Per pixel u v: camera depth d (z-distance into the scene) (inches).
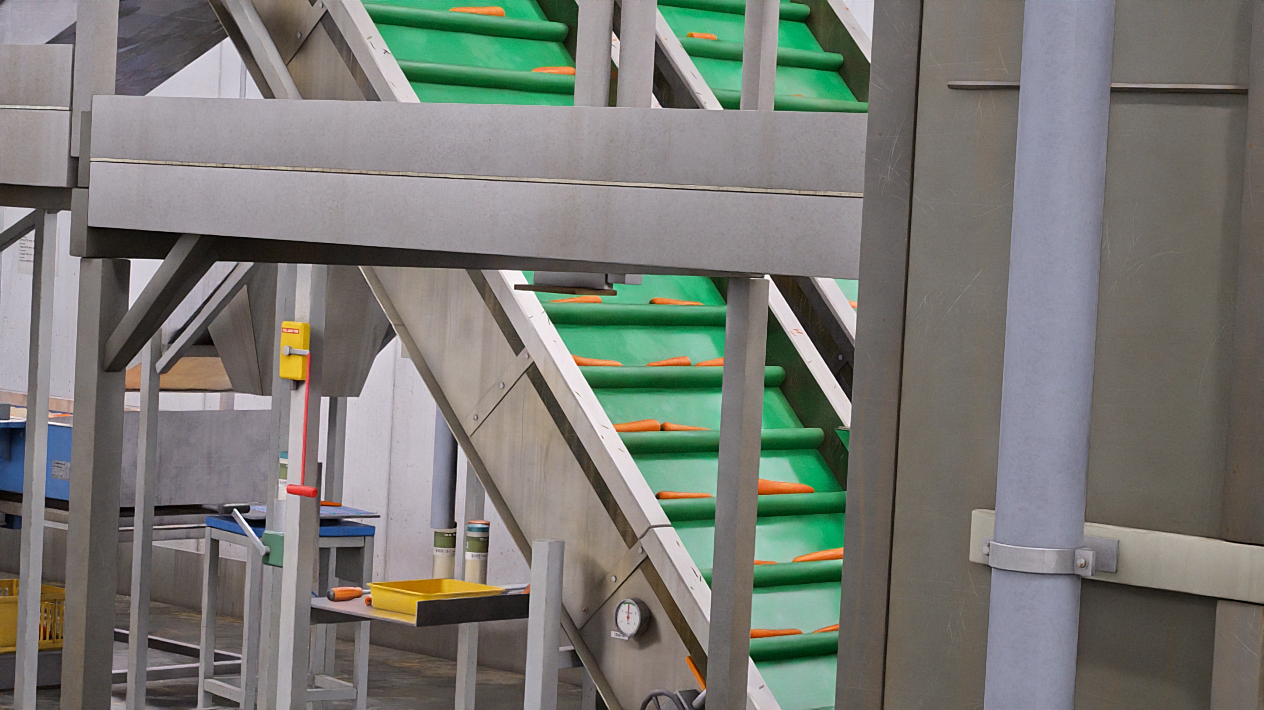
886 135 123.09
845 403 291.93
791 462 287.68
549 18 315.71
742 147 164.51
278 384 378.82
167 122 196.89
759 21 247.90
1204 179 113.29
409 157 181.82
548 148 174.17
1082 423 112.00
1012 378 112.21
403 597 286.40
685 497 272.68
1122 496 115.66
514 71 302.08
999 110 119.49
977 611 120.14
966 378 120.52
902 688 122.59
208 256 208.81
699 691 261.12
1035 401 111.59
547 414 273.22
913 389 122.26
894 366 122.80
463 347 280.37
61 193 287.48
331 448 424.95
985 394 119.90
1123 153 115.66
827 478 289.37
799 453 289.45
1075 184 111.17
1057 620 111.96
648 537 261.67
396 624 497.81
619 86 239.06
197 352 411.04
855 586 124.10
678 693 259.26
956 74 120.88
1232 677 111.59
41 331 352.93
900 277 122.60
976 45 120.23
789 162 162.32
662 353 287.35
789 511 281.05
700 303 295.21
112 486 203.88
